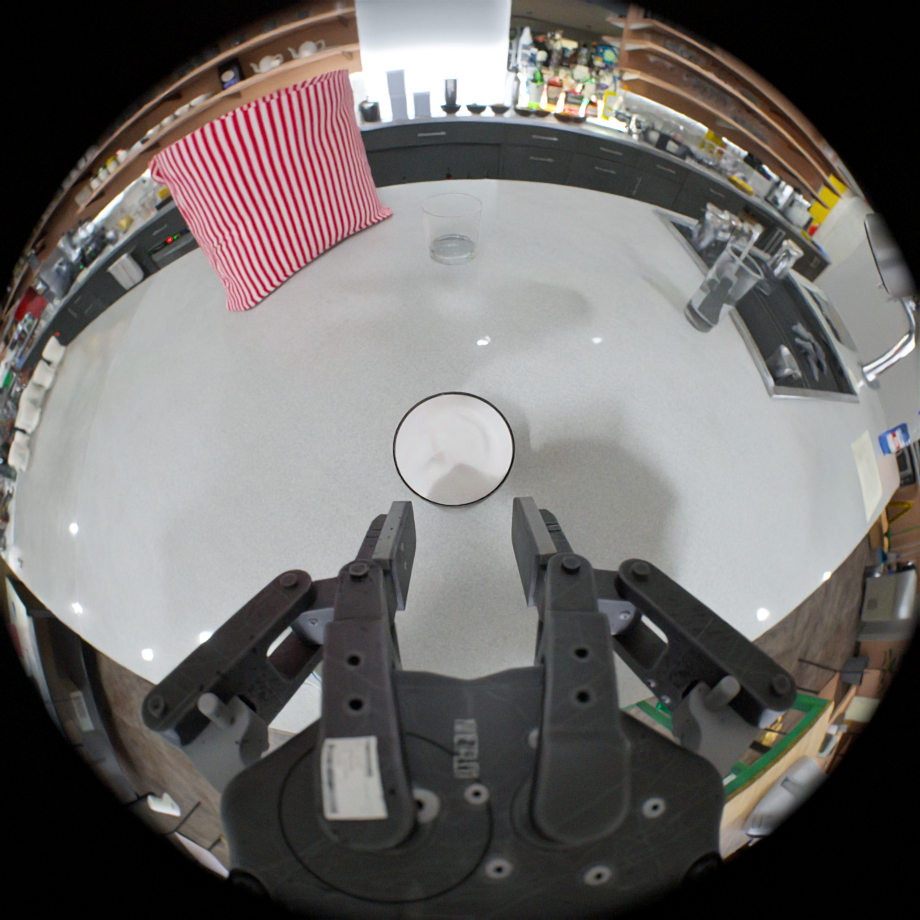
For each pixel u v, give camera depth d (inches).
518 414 12.59
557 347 13.69
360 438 12.22
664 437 12.39
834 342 17.32
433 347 13.58
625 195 46.58
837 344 17.35
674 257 17.17
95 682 28.04
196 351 13.98
